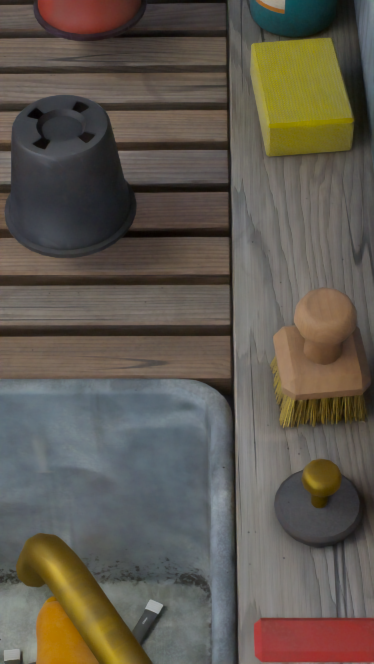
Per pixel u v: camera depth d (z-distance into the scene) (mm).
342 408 826
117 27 1028
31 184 848
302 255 927
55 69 1072
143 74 1059
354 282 910
